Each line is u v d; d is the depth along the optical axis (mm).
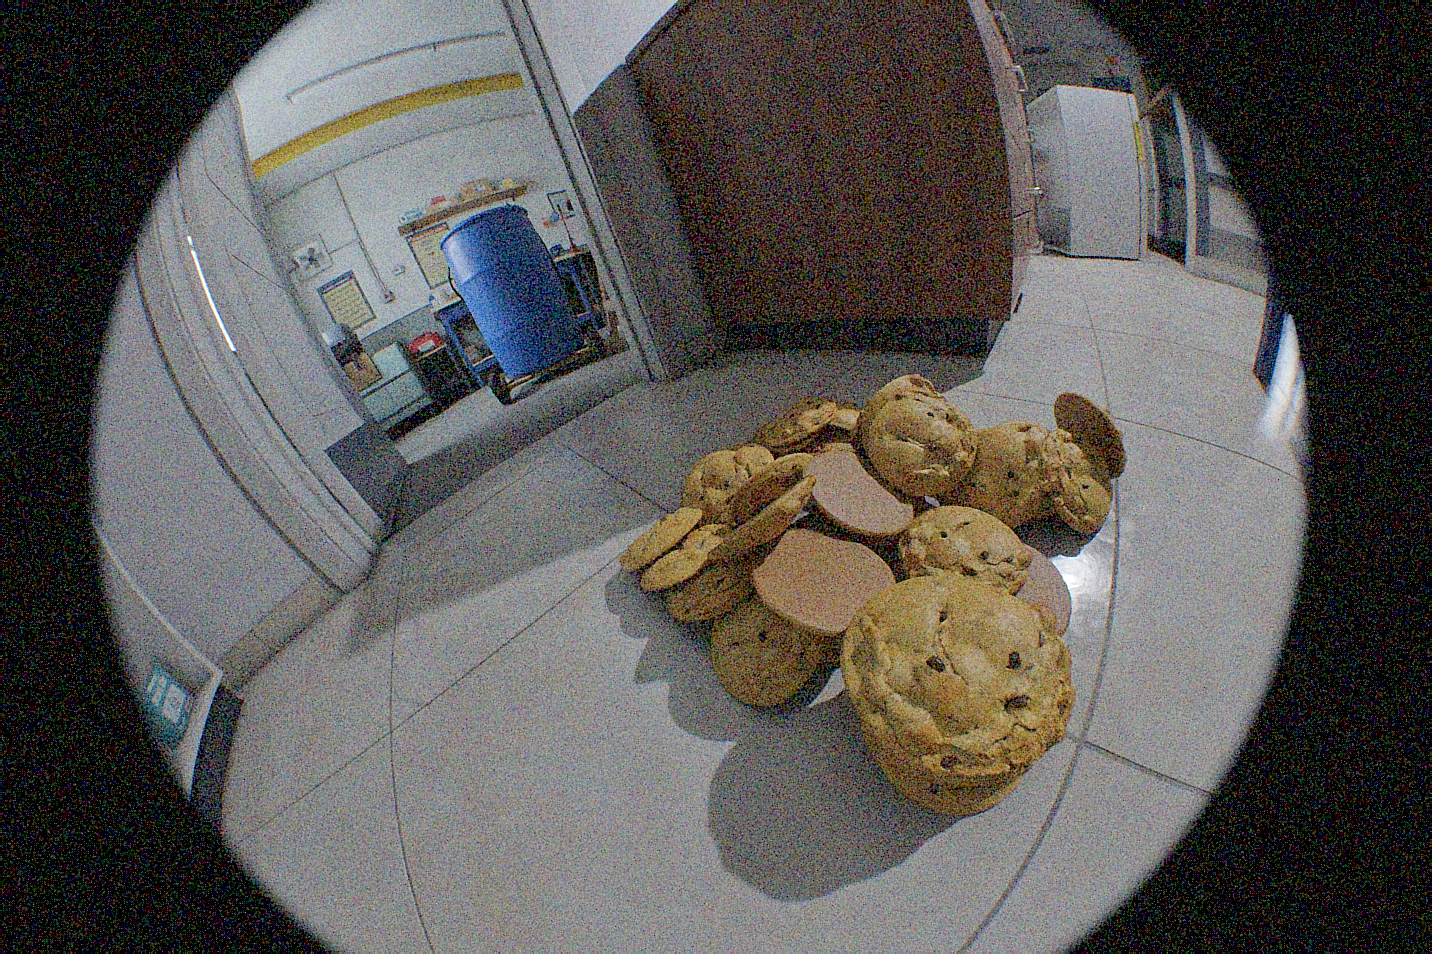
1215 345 275
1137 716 100
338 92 1002
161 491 236
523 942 100
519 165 2953
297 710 297
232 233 360
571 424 923
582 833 169
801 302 733
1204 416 212
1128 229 774
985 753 88
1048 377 411
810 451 446
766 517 213
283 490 431
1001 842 97
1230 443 164
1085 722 121
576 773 208
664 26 441
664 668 268
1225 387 211
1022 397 396
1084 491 207
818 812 152
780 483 301
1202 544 137
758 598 252
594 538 452
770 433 447
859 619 162
